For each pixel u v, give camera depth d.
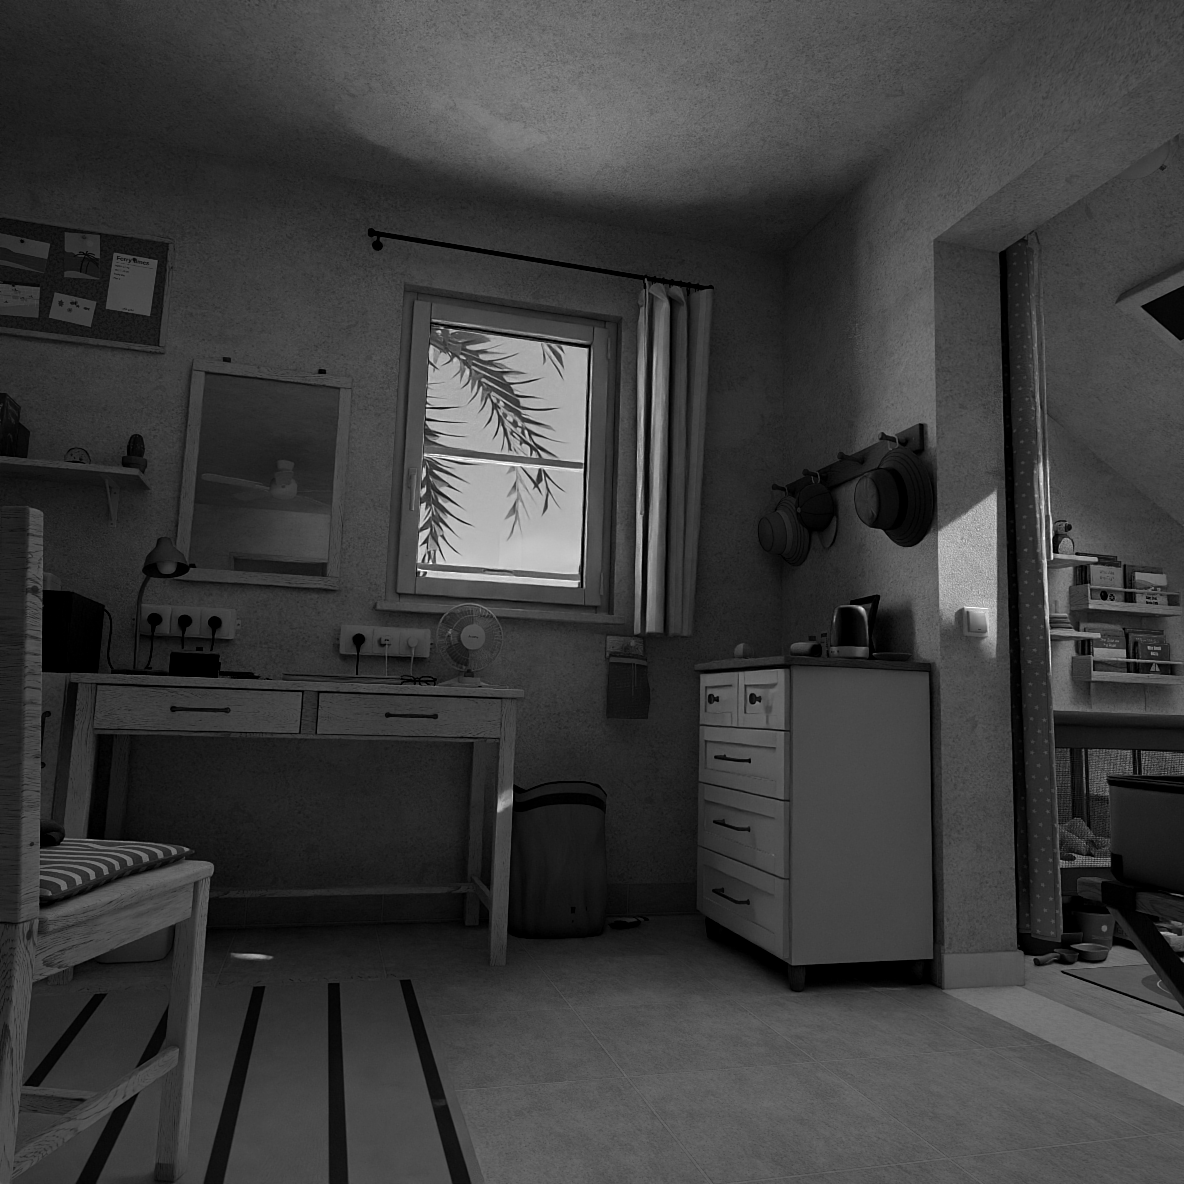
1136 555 3.920
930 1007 2.253
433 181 3.171
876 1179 1.406
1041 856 2.500
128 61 2.619
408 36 2.484
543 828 2.840
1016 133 2.367
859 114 2.744
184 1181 1.324
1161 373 3.362
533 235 3.330
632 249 3.433
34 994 2.113
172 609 2.824
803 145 2.902
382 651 2.981
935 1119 1.623
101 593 2.807
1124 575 3.840
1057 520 3.827
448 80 2.654
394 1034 1.936
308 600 2.971
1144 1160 1.496
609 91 2.679
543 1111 1.603
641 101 2.718
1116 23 2.072
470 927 2.905
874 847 2.432
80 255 2.887
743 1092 1.712
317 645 2.963
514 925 2.799
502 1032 1.983
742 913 2.592
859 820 2.429
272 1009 2.066
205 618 2.846
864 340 3.002
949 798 2.482
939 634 2.533
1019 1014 2.213
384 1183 1.337
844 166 3.006
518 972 2.433
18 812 1.000
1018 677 2.639
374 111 2.805
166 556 2.560
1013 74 2.393
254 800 2.859
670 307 3.358
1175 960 1.184
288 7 2.394
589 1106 1.629
